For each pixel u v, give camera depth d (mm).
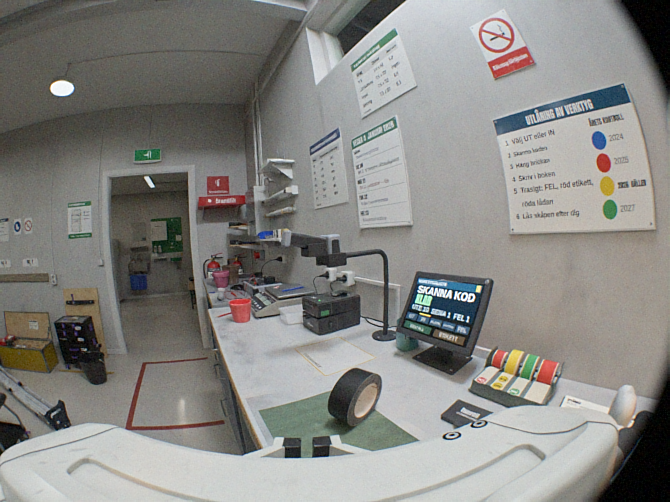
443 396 421
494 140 477
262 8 1190
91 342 2021
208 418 1487
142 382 1897
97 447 52
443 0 446
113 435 66
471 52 451
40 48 995
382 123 889
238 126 3009
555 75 235
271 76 2026
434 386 472
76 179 2323
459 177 616
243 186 3022
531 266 404
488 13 330
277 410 491
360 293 1134
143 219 5538
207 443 1206
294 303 1248
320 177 1409
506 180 460
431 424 344
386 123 868
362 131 1027
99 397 1498
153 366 2248
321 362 718
